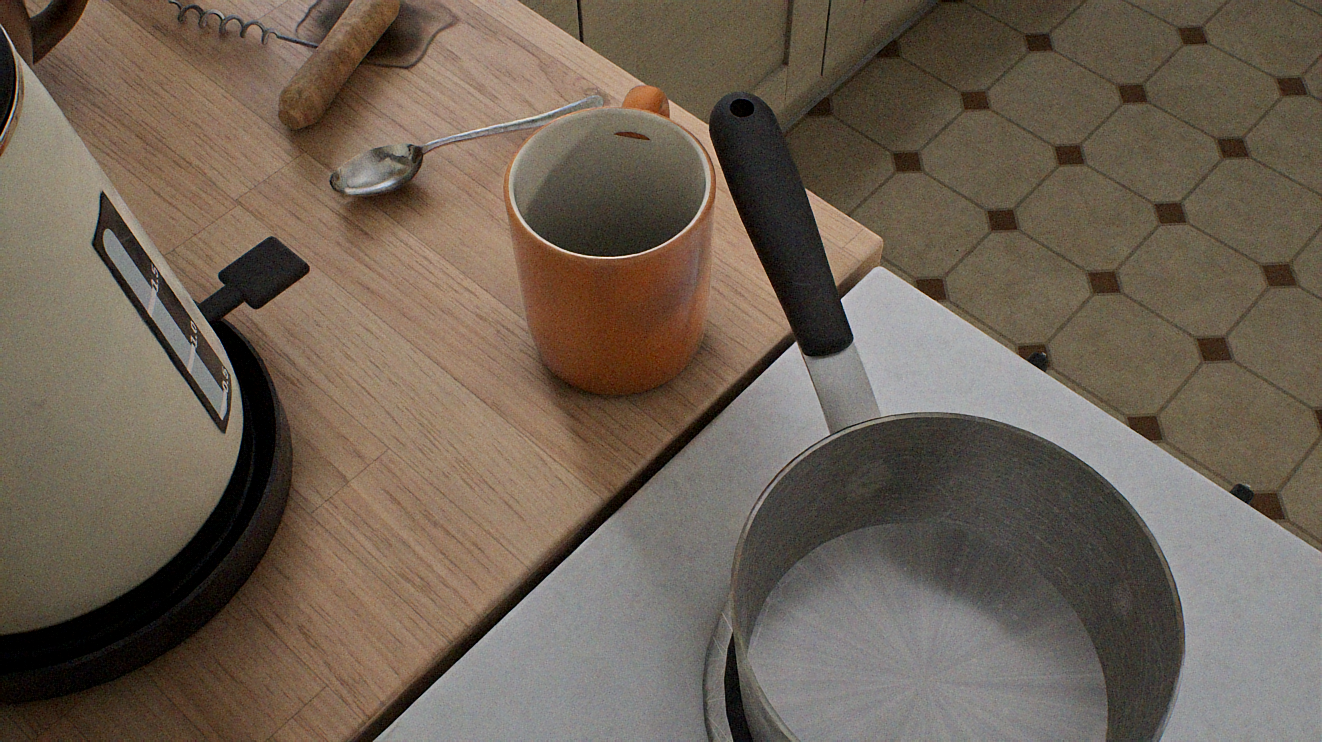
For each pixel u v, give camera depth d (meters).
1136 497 0.580
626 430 0.602
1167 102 1.971
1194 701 0.532
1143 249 1.826
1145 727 0.461
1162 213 1.859
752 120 0.560
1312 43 2.032
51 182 0.431
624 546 0.569
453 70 0.723
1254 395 1.700
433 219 0.668
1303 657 0.542
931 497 0.545
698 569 0.563
